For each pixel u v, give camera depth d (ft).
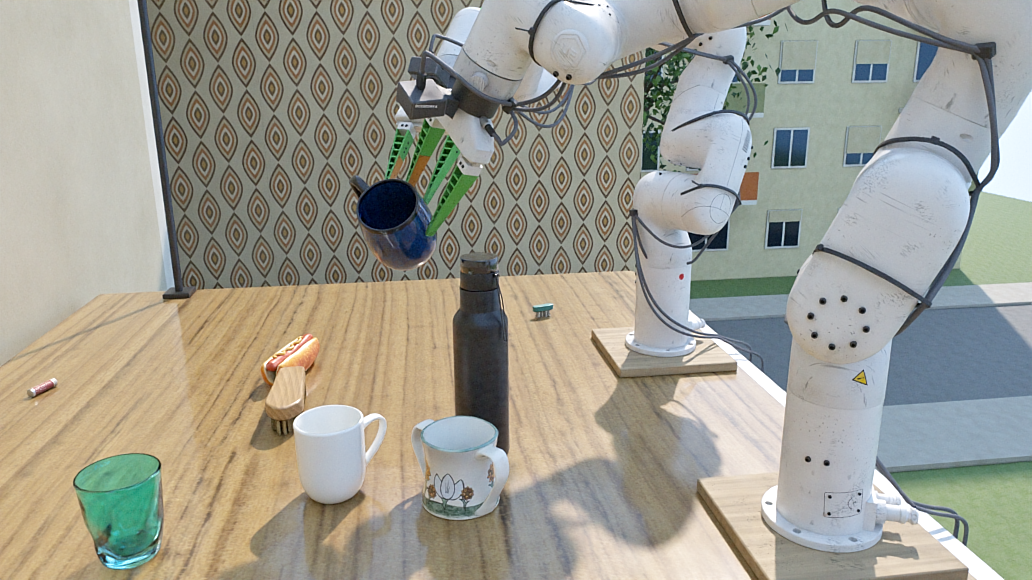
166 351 4.650
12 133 4.999
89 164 6.178
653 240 4.233
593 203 14.613
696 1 2.418
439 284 6.034
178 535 2.796
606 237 14.826
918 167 2.041
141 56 7.493
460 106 2.773
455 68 2.732
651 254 4.249
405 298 5.675
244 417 3.749
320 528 2.831
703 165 3.940
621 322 5.084
